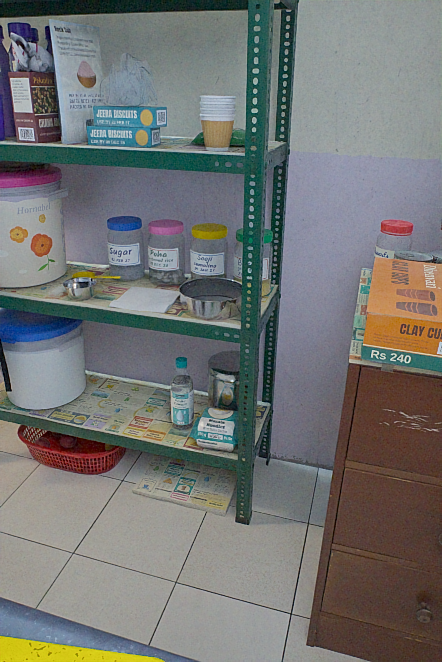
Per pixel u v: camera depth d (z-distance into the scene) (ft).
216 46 4.085
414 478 2.863
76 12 4.052
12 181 4.056
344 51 3.843
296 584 4.227
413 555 3.093
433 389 2.602
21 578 4.215
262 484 5.302
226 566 4.373
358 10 3.704
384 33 3.719
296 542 4.621
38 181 4.184
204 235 4.272
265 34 2.871
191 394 4.718
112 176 4.821
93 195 4.961
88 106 3.729
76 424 4.913
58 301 4.245
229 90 4.200
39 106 3.591
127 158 3.470
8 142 3.724
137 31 4.208
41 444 5.565
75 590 4.128
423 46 3.683
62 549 4.502
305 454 5.534
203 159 3.324
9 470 5.414
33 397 5.022
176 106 4.377
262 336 5.078
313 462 5.548
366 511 3.054
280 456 5.643
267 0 2.789
